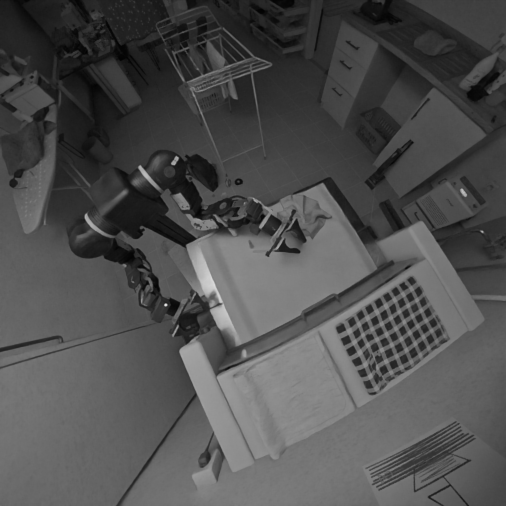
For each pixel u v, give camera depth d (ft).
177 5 10.094
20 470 0.999
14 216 2.996
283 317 2.142
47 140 3.137
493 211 3.928
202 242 2.454
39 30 5.720
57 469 1.166
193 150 6.311
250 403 1.298
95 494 1.282
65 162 4.650
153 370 2.797
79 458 1.327
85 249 1.265
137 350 2.702
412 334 1.398
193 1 9.968
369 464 0.972
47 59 5.613
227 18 9.267
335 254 2.283
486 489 0.611
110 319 4.339
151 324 3.433
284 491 1.048
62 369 1.578
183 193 1.598
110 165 6.563
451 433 0.883
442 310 1.442
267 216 1.635
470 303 1.415
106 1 3.180
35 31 5.466
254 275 2.293
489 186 3.690
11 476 0.951
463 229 4.817
